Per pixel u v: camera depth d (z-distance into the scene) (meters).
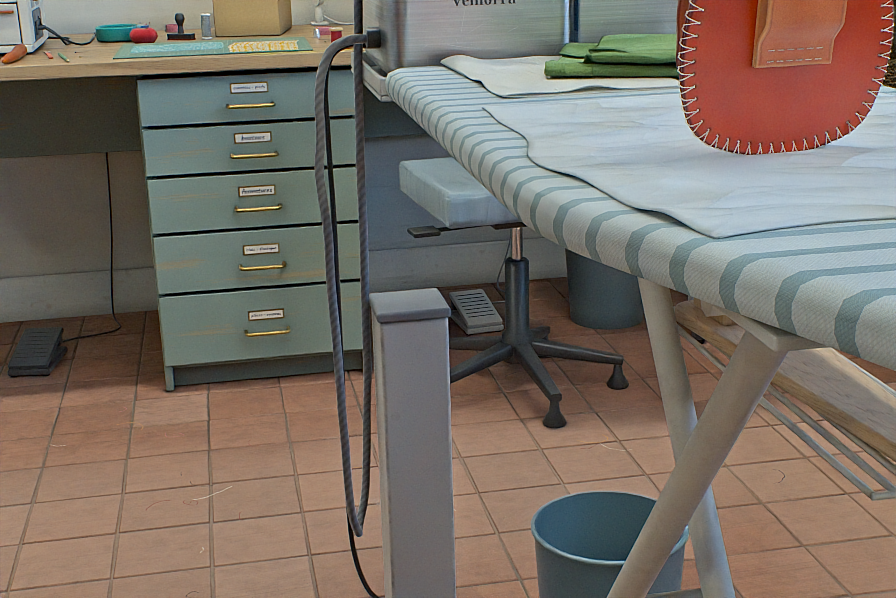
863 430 0.942
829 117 0.774
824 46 0.748
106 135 3.304
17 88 3.231
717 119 0.754
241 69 2.700
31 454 2.611
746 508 2.288
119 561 2.167
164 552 2.193
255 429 2.698
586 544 1.772
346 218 2.865
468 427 2.675
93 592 2.071
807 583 2.033
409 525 1.522
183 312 2.858
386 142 3.533
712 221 0.609
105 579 2.114
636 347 3.128
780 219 0.611
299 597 2.035
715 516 1.129
